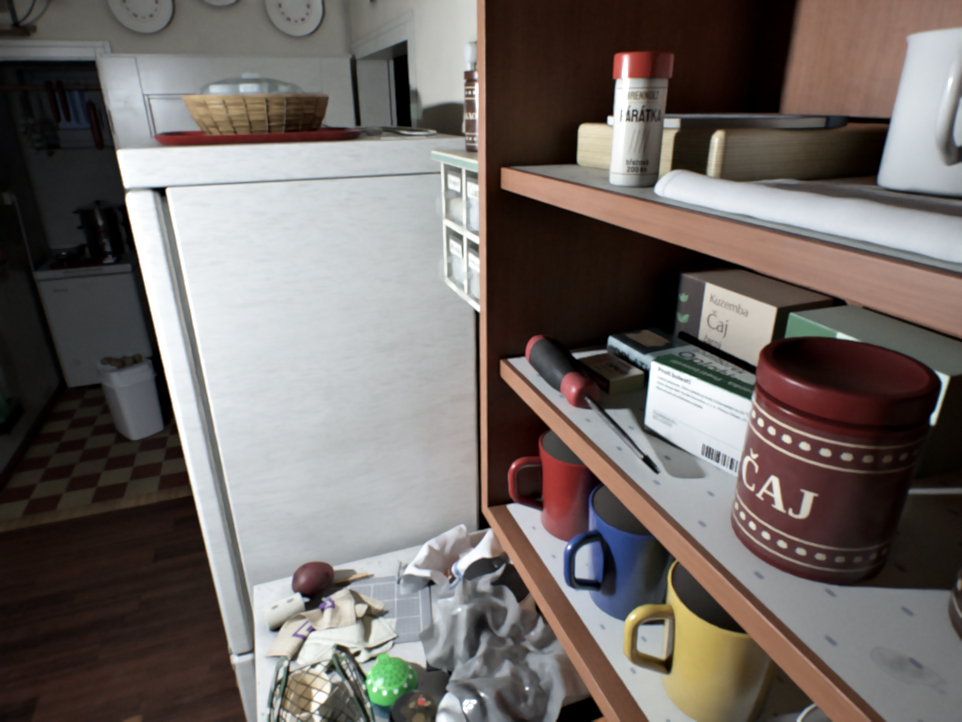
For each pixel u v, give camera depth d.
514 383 0.566
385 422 1.301
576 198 0.408
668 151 0.413
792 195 0.263
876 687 0.258
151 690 2.034
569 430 0.469
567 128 0.533
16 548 2.697
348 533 1.371
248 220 1.063
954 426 0.389
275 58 2.384
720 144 0.373
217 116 1.065
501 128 0.513
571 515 0.583
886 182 0.364
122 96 2.292
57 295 3.948
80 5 2.220
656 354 0.535
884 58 0.456
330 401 1.240
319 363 1.202
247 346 1.142
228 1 2.351
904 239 0.213
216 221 1.046
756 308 0.514
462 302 1.260
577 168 0.504
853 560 0.304
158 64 2.286
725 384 0.400
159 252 1.033
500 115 0.509
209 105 1.055
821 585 0.312
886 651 0.274
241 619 1.357
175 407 1.140
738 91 0.577
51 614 2.343
